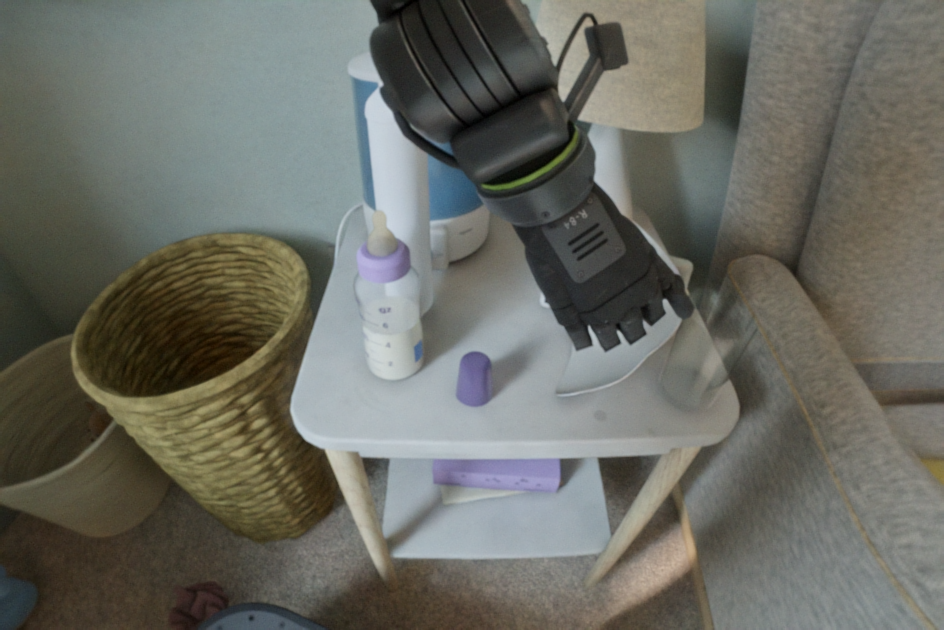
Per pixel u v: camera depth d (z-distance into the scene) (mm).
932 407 615
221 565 849
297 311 642
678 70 430
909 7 395
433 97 191
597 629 778
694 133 710
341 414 444
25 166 720
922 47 393
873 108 433
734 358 593
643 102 444
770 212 585
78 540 845
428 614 807
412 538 741
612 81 439
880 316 561
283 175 770
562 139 205
